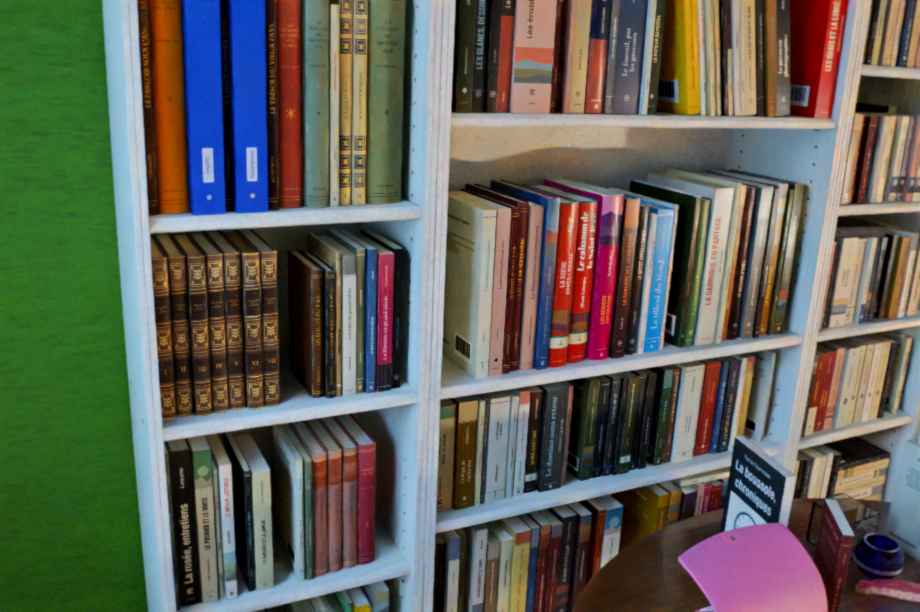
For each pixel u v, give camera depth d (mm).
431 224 1190
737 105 1401
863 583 1321
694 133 1695
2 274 1217
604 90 1285
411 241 1230
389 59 1133
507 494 1434
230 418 1148
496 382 1323
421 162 1173
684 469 1571
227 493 1193
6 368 1254
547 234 1310
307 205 1135
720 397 1597
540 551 1501
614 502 1580
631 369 1437
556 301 1355
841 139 1505
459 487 1384
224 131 1058
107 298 1292
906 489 1418
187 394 1140
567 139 1567
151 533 1215
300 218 1110
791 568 1138
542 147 1548
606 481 1509
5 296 1227
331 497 1281
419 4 1132
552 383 1439
